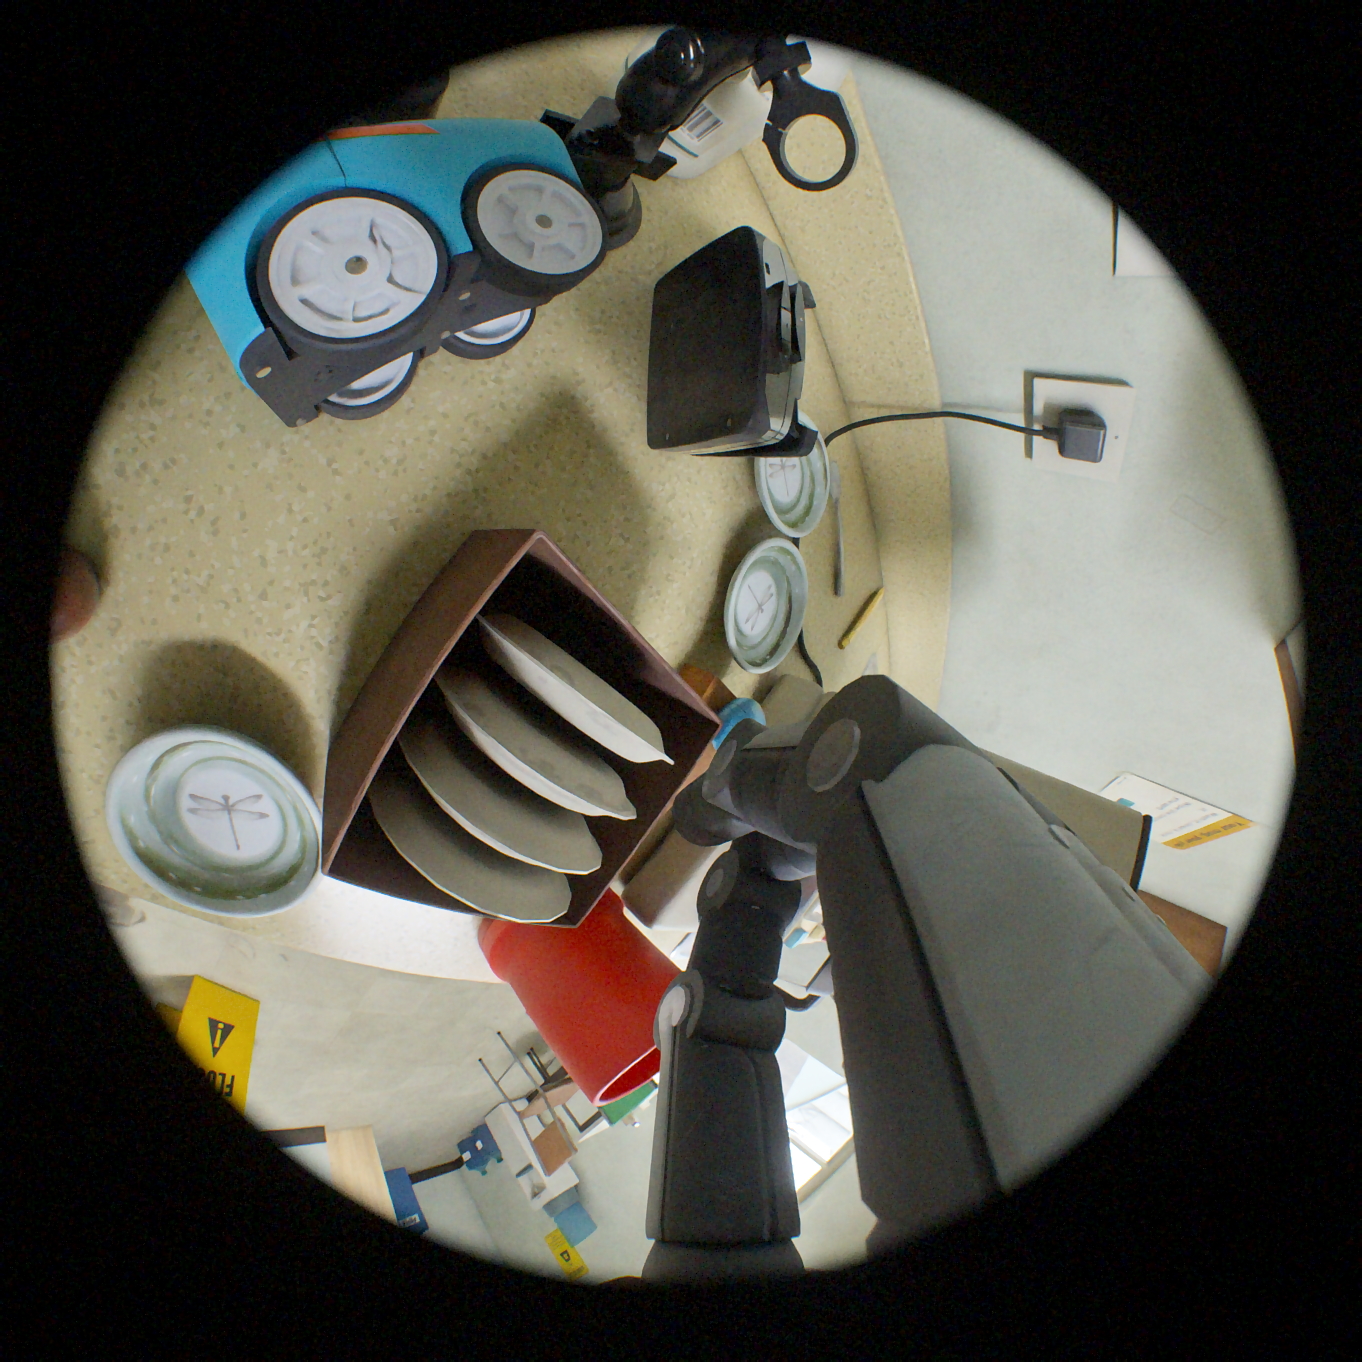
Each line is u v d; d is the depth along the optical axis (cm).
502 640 10.8
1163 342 7.8
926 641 50.4
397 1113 96.9
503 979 18.5
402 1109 99.4
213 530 6.7
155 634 5.7
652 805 16.5
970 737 61.6
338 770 9.4
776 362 11.9
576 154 6.5
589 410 16.1
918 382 24.0
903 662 58.1
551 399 14.6
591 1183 120.6
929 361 21.6
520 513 15.7
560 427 15.5
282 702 10.0
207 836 7.2
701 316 13.2
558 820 12.3
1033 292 12.2
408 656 10.1
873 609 45.0
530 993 15.6
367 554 11.5
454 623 8.9
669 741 18.0
